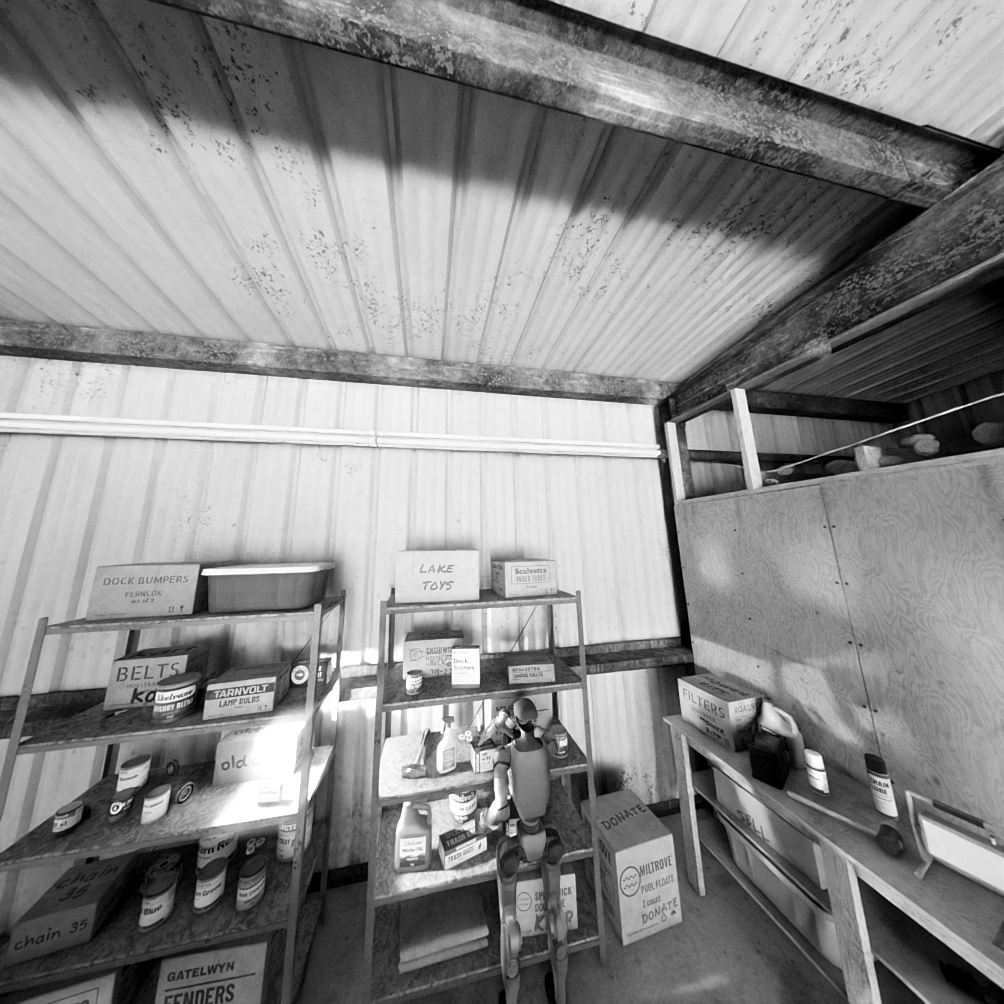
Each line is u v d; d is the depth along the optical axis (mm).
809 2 1002
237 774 1641
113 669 1620
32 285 1873
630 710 2574
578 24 1024
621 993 1467
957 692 1269
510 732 1735
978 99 1231
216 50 1055
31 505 2049
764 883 1599
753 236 1725
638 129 1141
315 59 1081
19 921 1259
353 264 1835
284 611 1638
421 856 1568
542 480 2786
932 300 1430
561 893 1636
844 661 1613
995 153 1387
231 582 1643
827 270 1944
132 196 1463
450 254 1789
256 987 1337
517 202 1553
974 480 1238
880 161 1309
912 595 1391
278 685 1613
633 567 2795
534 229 1655
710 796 1880
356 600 2314
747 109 1193
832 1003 1424
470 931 1548
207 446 2335
